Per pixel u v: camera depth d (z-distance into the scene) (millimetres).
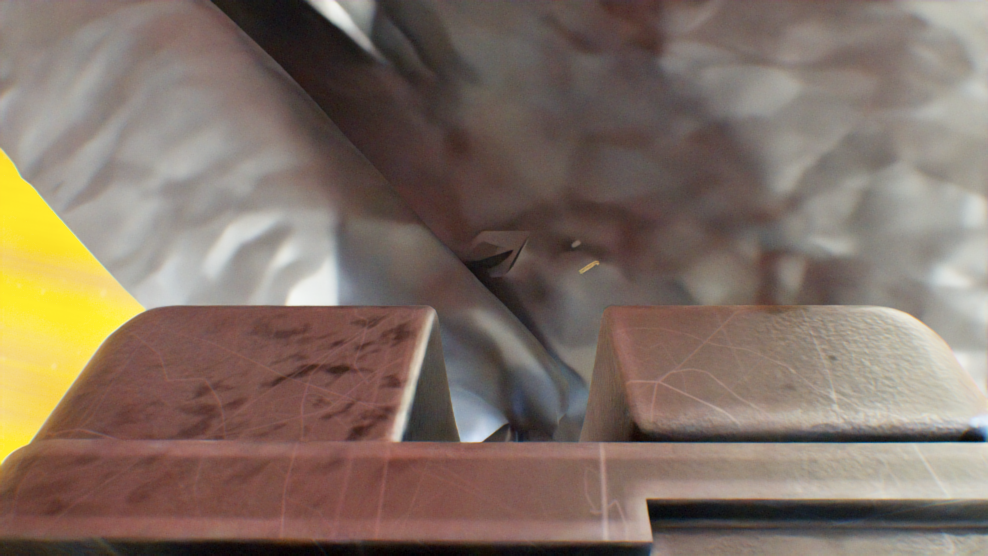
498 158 196
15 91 149
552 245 185
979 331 147
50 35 146
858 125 164
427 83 201
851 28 169
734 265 173
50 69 146
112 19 145
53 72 146
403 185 196
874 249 159
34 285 203
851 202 163
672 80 194
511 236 185
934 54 157
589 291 179
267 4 202
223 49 146
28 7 148
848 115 166
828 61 171
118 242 144
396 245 137
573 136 197
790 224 170
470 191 193
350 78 203
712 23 192
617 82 198
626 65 199
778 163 174
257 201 136
